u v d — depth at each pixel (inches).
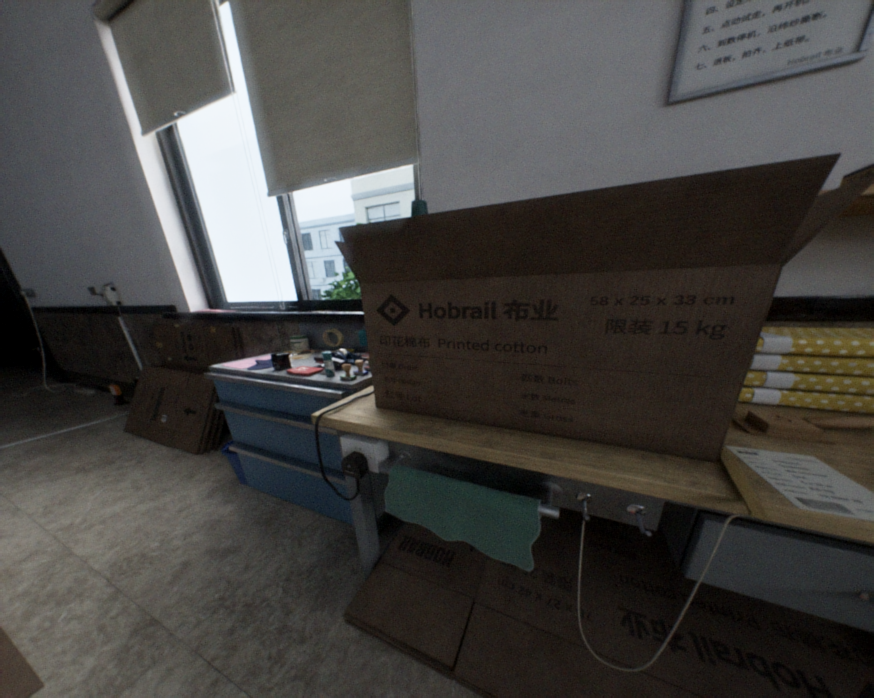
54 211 80.63
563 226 14.00
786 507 12.29
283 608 30.87
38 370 143.94
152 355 83.54
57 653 27.32
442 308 18.95
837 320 26.73
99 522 43.55
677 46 25.84
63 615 30.65
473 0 30.50
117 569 35.80
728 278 12.94
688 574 15.76
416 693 24.03
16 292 109.01
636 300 14.58
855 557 12.52
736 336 13.48
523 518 16.36
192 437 63.05
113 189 66.42
